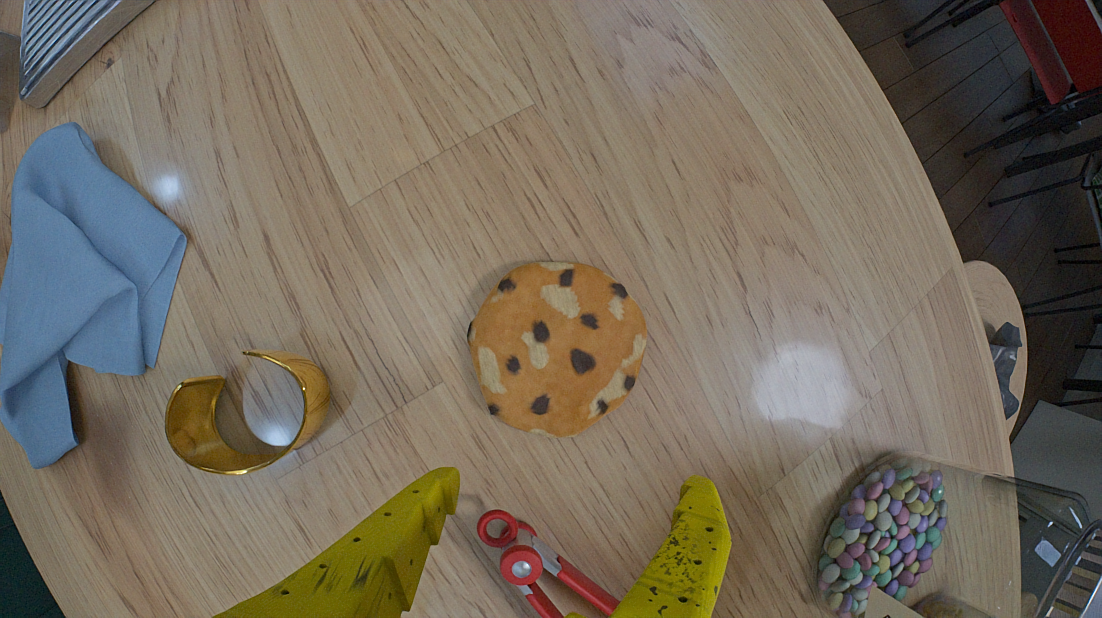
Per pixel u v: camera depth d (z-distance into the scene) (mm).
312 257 190
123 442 173
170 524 174
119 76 181
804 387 209
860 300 215
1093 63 631
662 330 203
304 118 192
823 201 215
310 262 190
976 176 1349
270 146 190
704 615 66
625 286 203
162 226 176
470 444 193
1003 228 1357
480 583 189
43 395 159
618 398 191
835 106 220
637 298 203
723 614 200
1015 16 901
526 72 203
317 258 190
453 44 201
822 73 221
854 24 1317
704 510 92
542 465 195
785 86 217
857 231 217
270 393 185
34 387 158
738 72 215
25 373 144
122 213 170
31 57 150
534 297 188
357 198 193
